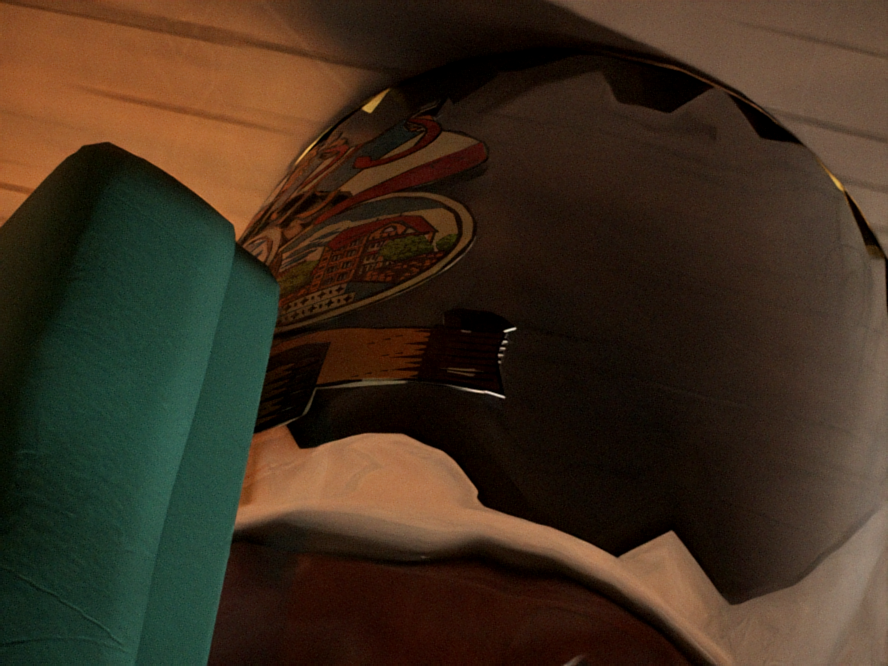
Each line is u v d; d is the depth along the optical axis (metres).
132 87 0.124
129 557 0.063
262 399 0.081
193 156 0.125
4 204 0.129
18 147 0.127
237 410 0.073
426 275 0.086
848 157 0.116
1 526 0.060
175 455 0.068
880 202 0.116
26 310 0.069
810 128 0.115
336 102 0.121
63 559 0.060
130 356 0.069
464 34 0.117
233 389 0.073
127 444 0.066
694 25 0.114
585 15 0.115
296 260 0.093
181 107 0.124
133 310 0.071
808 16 0.112
